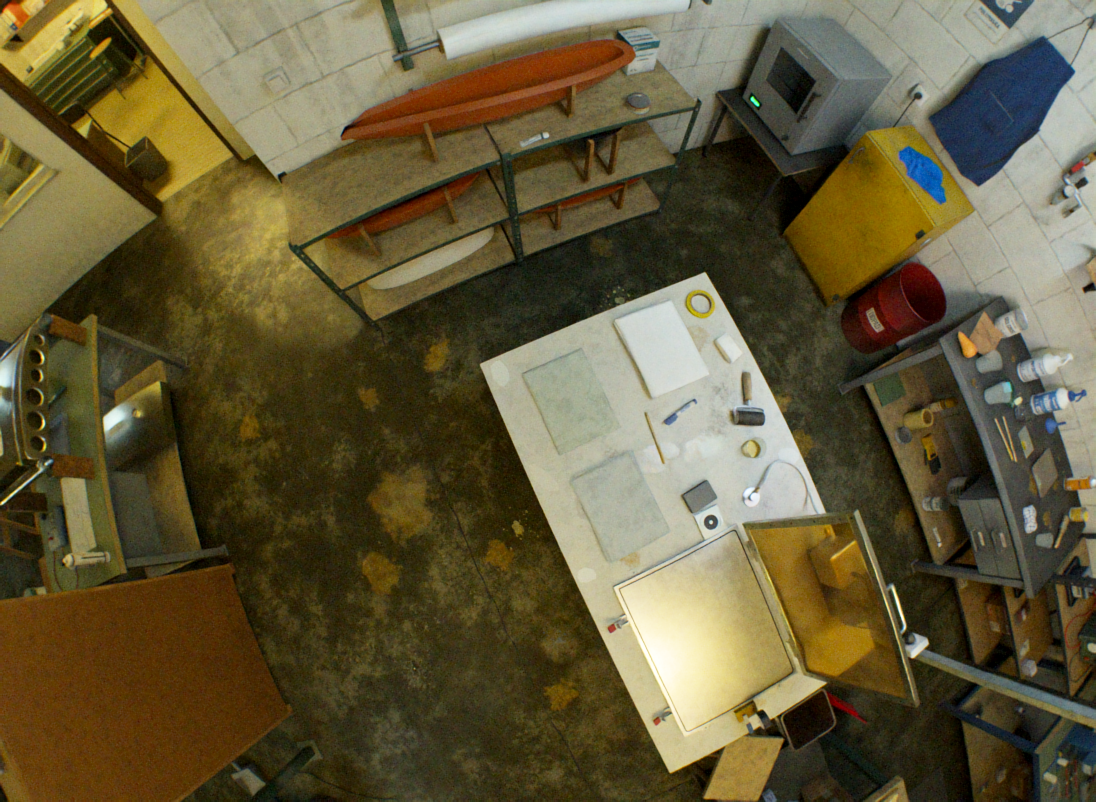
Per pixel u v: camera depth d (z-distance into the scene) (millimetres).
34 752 508
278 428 2182
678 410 1388
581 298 2358
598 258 2412
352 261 1851
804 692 1198
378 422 2200
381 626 1979
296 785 1732
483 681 1934
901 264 2060
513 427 1381
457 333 2306
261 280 2374
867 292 2147
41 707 620
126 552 1367
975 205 1437
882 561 2067
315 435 2179
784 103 1783
